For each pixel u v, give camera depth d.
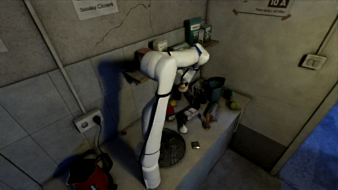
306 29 0.972
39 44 0.645
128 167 0.959
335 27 0.877
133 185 0.874
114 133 1.156
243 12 1.168
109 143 1.109
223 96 1.478
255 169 1.756
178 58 0.583
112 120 1.090
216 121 1.228
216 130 1.157
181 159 0.985
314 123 1.175
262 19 1.107
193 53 0.628
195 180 1.298
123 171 0.941
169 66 0.453
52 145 0.852
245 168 1.770
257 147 1.678
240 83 1.462
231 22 1.263
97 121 0.919
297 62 1.083
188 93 1.543
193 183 1.290
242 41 1.272
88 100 0.896
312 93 1.106
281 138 1.434
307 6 0.922
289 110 1.269
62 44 0.702
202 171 1.351
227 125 1.190
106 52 0.861
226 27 1.309
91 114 0.900
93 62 0.827
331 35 0.909
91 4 0.718
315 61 0.980
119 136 1.155
